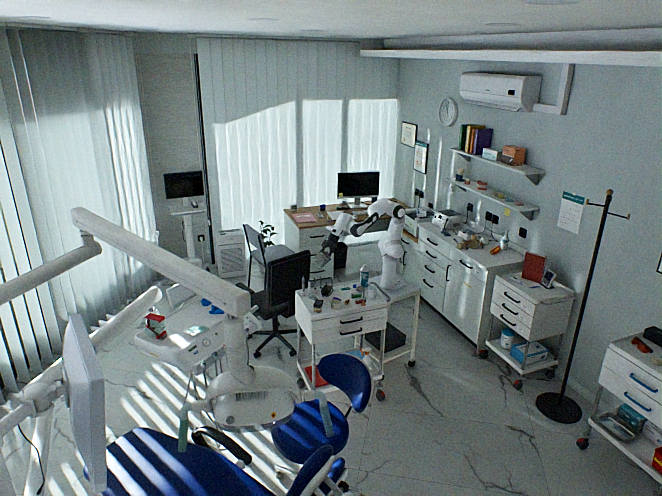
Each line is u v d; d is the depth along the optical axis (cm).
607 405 350.8
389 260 370.0
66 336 165.4
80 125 412.0
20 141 348.7
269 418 136.7
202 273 126.2
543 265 373.4
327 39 535.6
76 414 146.3
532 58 300.2
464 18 232.9
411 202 596.4
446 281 454.5
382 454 314.3
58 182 382.1
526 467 306.0
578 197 355.0
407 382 385.1
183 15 251.6
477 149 436.2
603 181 333.2
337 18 254.4
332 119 573.4
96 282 442.2
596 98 330.1
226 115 524.7
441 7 185.2
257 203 574.1
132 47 460.1
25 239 365.6
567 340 382.1
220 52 498.2
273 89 533.8
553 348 397.6
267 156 558.1
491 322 404.3
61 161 388.6
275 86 533.2
